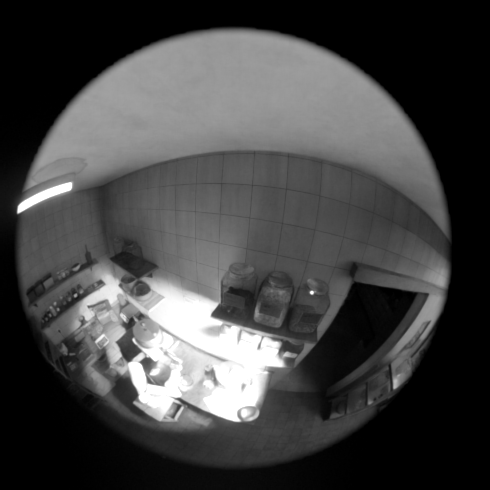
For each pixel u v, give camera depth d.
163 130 0.294
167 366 1.031
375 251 0.461
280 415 0.867
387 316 1.478
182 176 0.725
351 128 0.148
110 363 0.942
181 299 1.085
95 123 0.102
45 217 0.414
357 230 0.484
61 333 0.496
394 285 0.384
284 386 1.371
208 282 0.900
